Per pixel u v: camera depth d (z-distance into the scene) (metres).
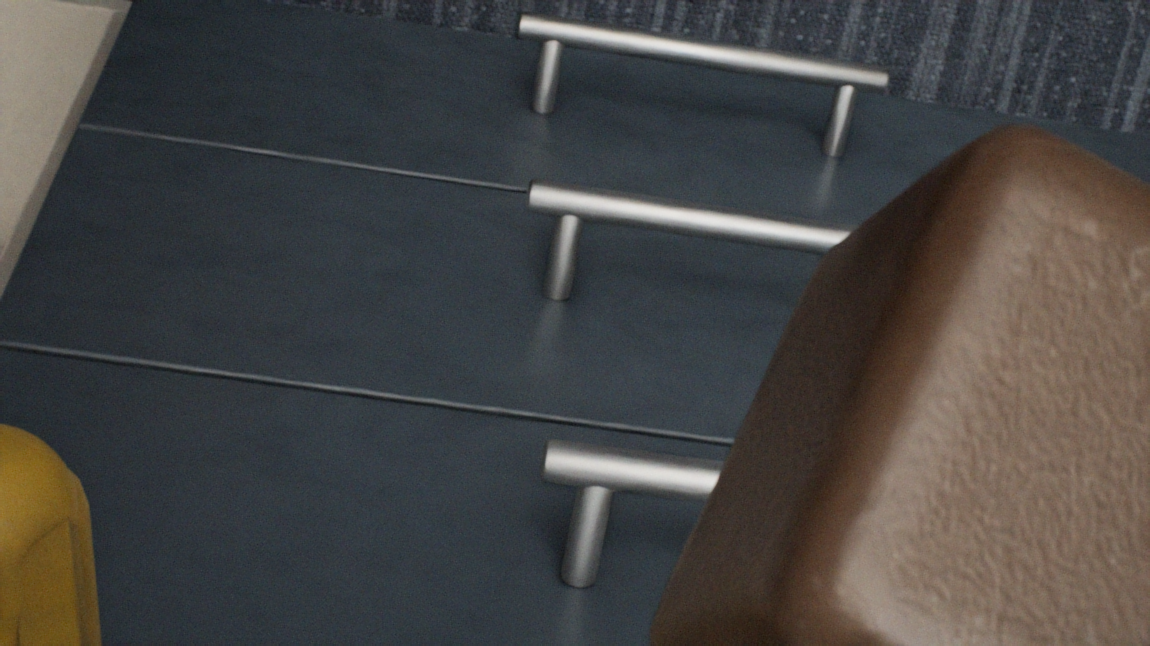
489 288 0.797
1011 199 0.088
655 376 0.756
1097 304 0.087
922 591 0.083
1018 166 0.088
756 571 0.088
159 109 0.895
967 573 0.084
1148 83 1.197
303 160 0.878
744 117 1.008
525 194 0.881
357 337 0.744
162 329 0.725
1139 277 0.088
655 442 0.714
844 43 1.181
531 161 0.914
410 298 0.778
